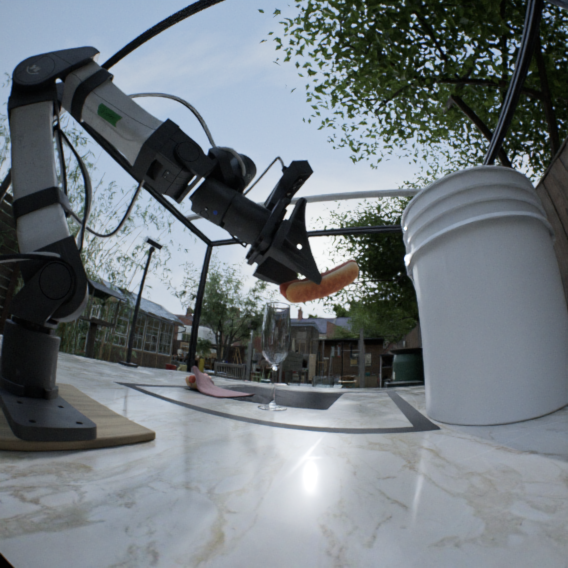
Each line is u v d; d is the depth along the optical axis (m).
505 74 2.010
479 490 0.087
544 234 0.263
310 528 0.076
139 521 0.051
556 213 0.824
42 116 0.116
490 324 0.253
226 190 0.309
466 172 0.321
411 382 2.707
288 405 0.482
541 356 0.204
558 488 0.052
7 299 0.901
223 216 0.322
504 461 0.113
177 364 9.389
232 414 0.338
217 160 0.310
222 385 0.748
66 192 0.171
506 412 0.203
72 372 0.300
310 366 11.174
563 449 0.088
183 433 0.200
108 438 0.114
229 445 0.194
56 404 0.107
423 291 0.375
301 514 0.090
